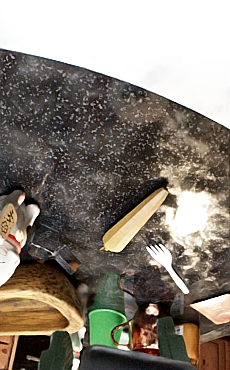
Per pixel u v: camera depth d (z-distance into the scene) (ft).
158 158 0.952
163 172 1.011
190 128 0.826
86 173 1.024
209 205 1.152
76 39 0.527
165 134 0.856
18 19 0.449
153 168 0.996
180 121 0.804
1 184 1.053
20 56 0.573
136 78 0.645
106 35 0.521
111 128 0.839
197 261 1.524
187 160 0.951
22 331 1.950
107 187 1.091
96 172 1.020
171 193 1.108
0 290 1.440
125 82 0.682
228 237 1.327
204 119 0.788
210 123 0.800
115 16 0.471
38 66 0.613
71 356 0.734
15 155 0.924
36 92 0.695
